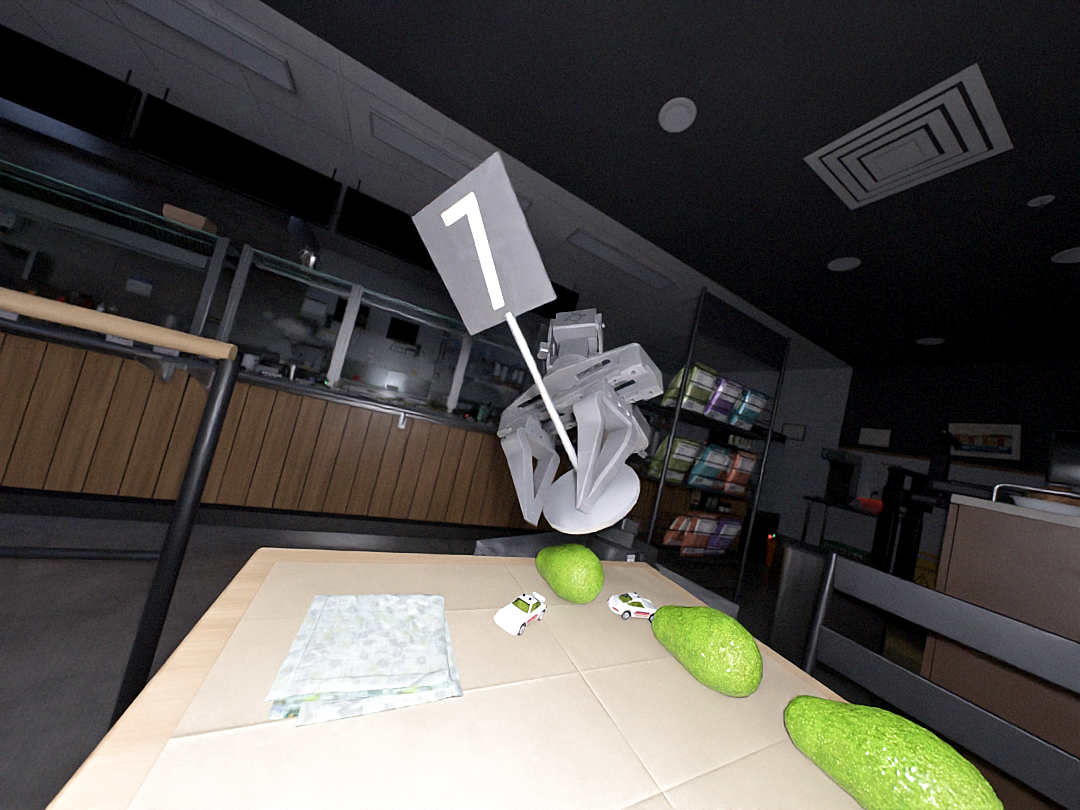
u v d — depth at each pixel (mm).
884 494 3167
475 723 218
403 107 2070
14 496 1435
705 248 2722
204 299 1681
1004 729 507
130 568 1284
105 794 145
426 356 5444
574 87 1699
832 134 1625
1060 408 3011
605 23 1407
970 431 3421
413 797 170
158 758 161
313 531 1922
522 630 318
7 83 2067
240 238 3488
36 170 2880
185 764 161
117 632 1008
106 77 2241
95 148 2914
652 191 2258
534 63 1632
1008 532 966
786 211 2153
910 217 1978
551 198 2571
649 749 230
